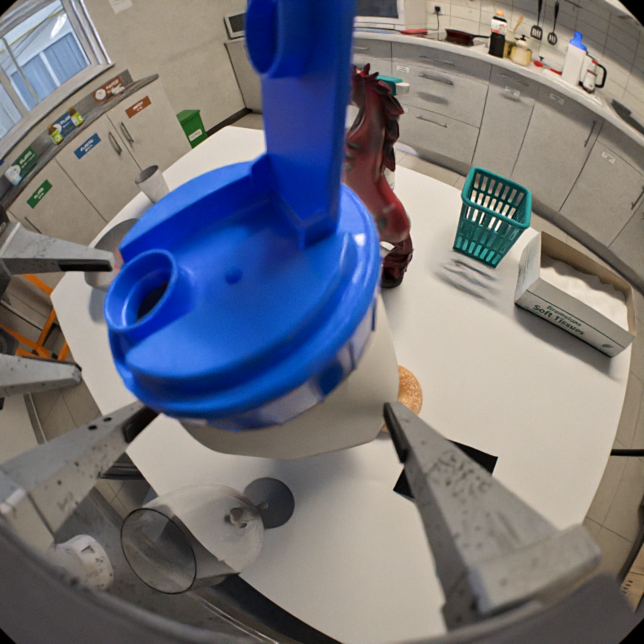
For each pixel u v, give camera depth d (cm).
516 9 60.4
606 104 58.1
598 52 45.3
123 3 70.6
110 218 149.8
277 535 29.1
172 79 152.3
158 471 34.1
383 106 20.0
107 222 150.5
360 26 109.1
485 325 37.1
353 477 31.4
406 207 48.5
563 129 80.5
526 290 33.8
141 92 113.5
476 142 125.1
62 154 97.3
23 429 96.7
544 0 41.5
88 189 125.2
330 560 26.9
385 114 20.6
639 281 99.1
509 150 114.2
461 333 37.2
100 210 140.3
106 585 31.3
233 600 57.8
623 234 89.8
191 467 34.0
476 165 137.6
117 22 81.0
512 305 37.6
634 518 51.8
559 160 95.4
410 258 36.4
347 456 32.6
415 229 46.0
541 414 30.2
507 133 106.8
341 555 27.1
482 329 36.9
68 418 118.7
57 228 119.2
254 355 5.5
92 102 114.3
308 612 23.5
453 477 5.8
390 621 21.5
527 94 80.4
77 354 45.2
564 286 34.5
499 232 34.1
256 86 193.1
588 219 104.8
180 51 137.9
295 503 30.8
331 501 30.4
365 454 32.4
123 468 68.6
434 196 49.0
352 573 25.7
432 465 6.5
